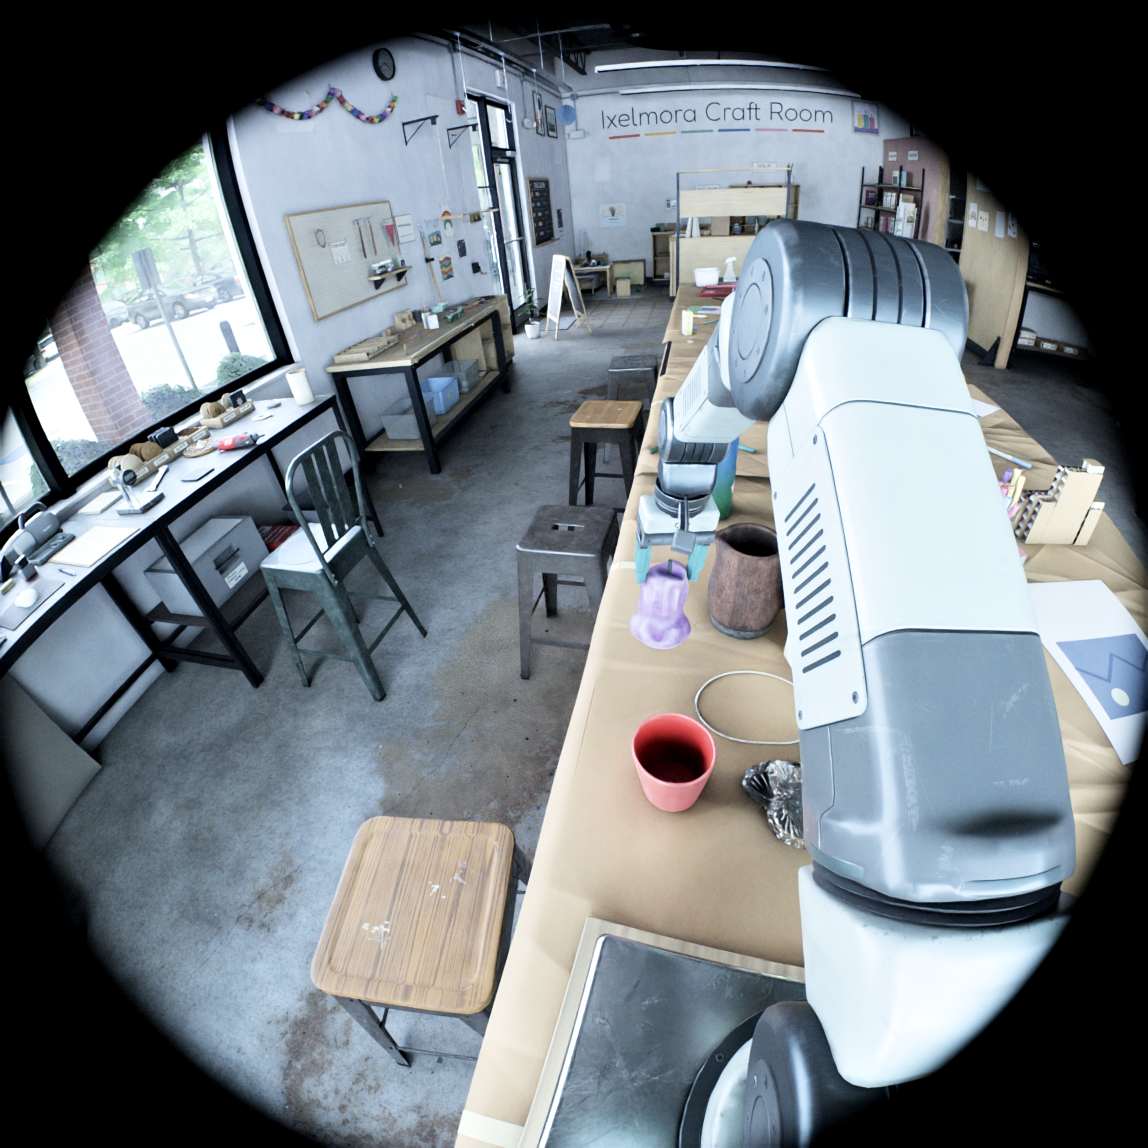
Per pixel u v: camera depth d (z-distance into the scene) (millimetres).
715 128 7556
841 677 180
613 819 680
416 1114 1047
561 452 3745
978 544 173
